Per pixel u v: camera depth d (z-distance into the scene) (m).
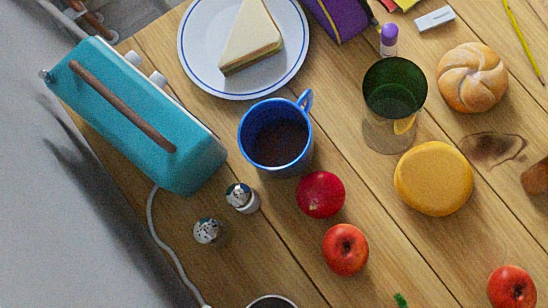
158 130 0.846
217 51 1.015
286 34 1.022
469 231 0.942
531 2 1.051
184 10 1.044
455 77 0.956
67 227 0.733
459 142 0.981
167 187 0.835
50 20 1.587
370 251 0.932
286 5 1.031
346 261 0.875
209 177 0.941
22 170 0.730
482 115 0.995
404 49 1.027
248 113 0.882
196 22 1.022
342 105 0.998
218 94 0.982
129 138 0.843
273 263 0.926
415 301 0.912
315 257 0.929
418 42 1.031
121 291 0.748
